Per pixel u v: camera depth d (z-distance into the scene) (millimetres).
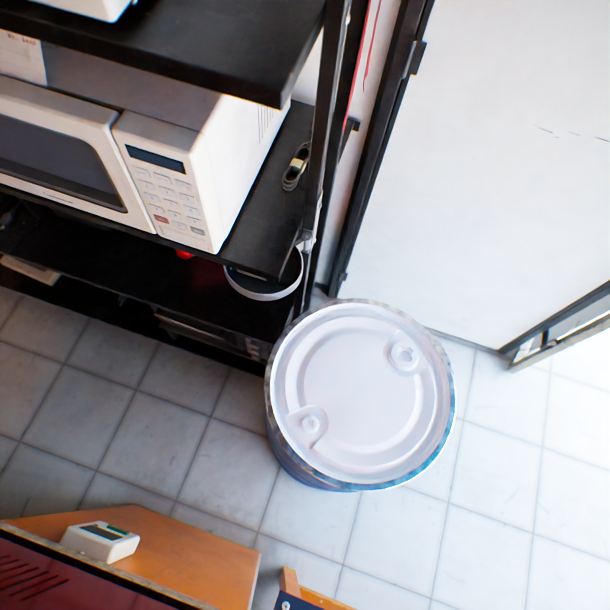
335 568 1545
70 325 1848
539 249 1224
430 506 1639
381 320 1120
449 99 909
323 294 1961
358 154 1183
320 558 1555
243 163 823
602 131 861
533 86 828
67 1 452
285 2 514
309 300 1686
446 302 1655
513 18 738
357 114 1067
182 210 740
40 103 618
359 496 1641
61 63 649
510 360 1881
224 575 1026
